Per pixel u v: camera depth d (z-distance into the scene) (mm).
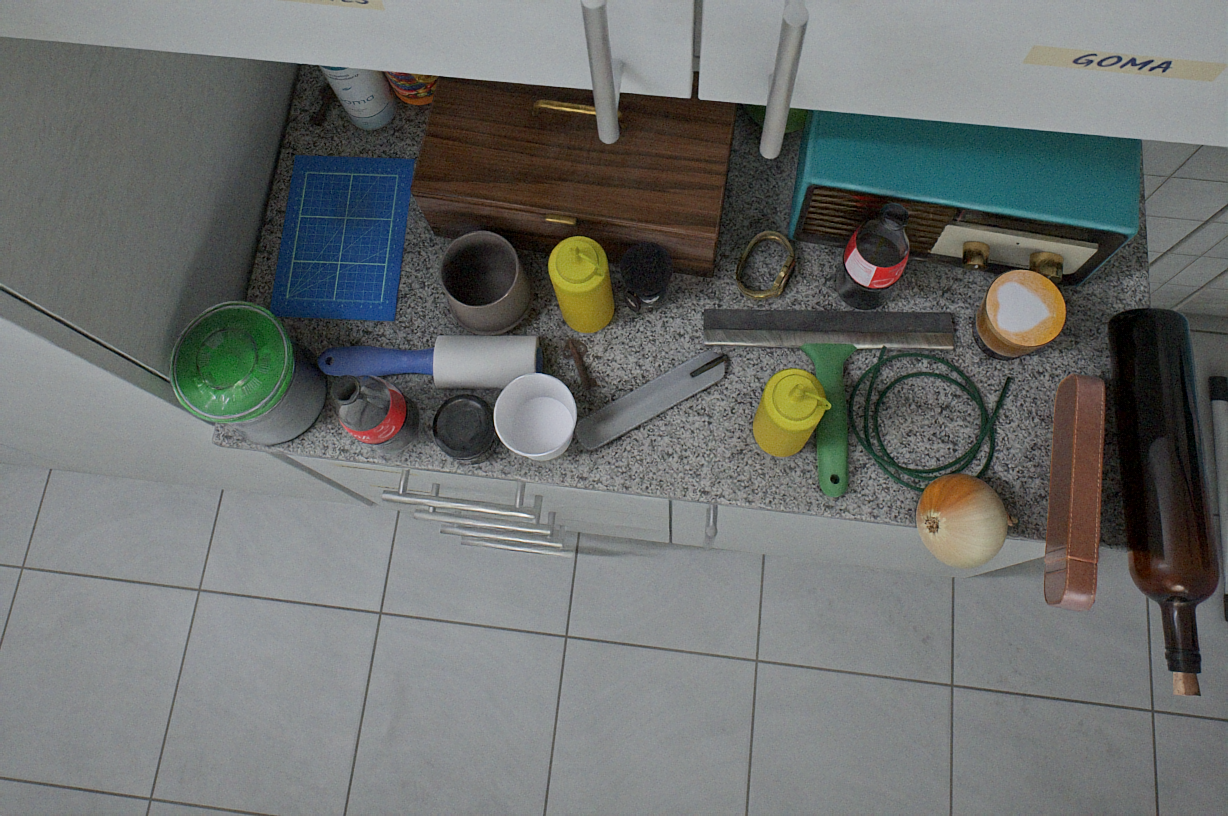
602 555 2040
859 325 1281
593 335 1296
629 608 2007
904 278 1307
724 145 1224
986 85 709
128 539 2080
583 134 1234
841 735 1922
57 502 2109
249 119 1317
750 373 1274
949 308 1292
